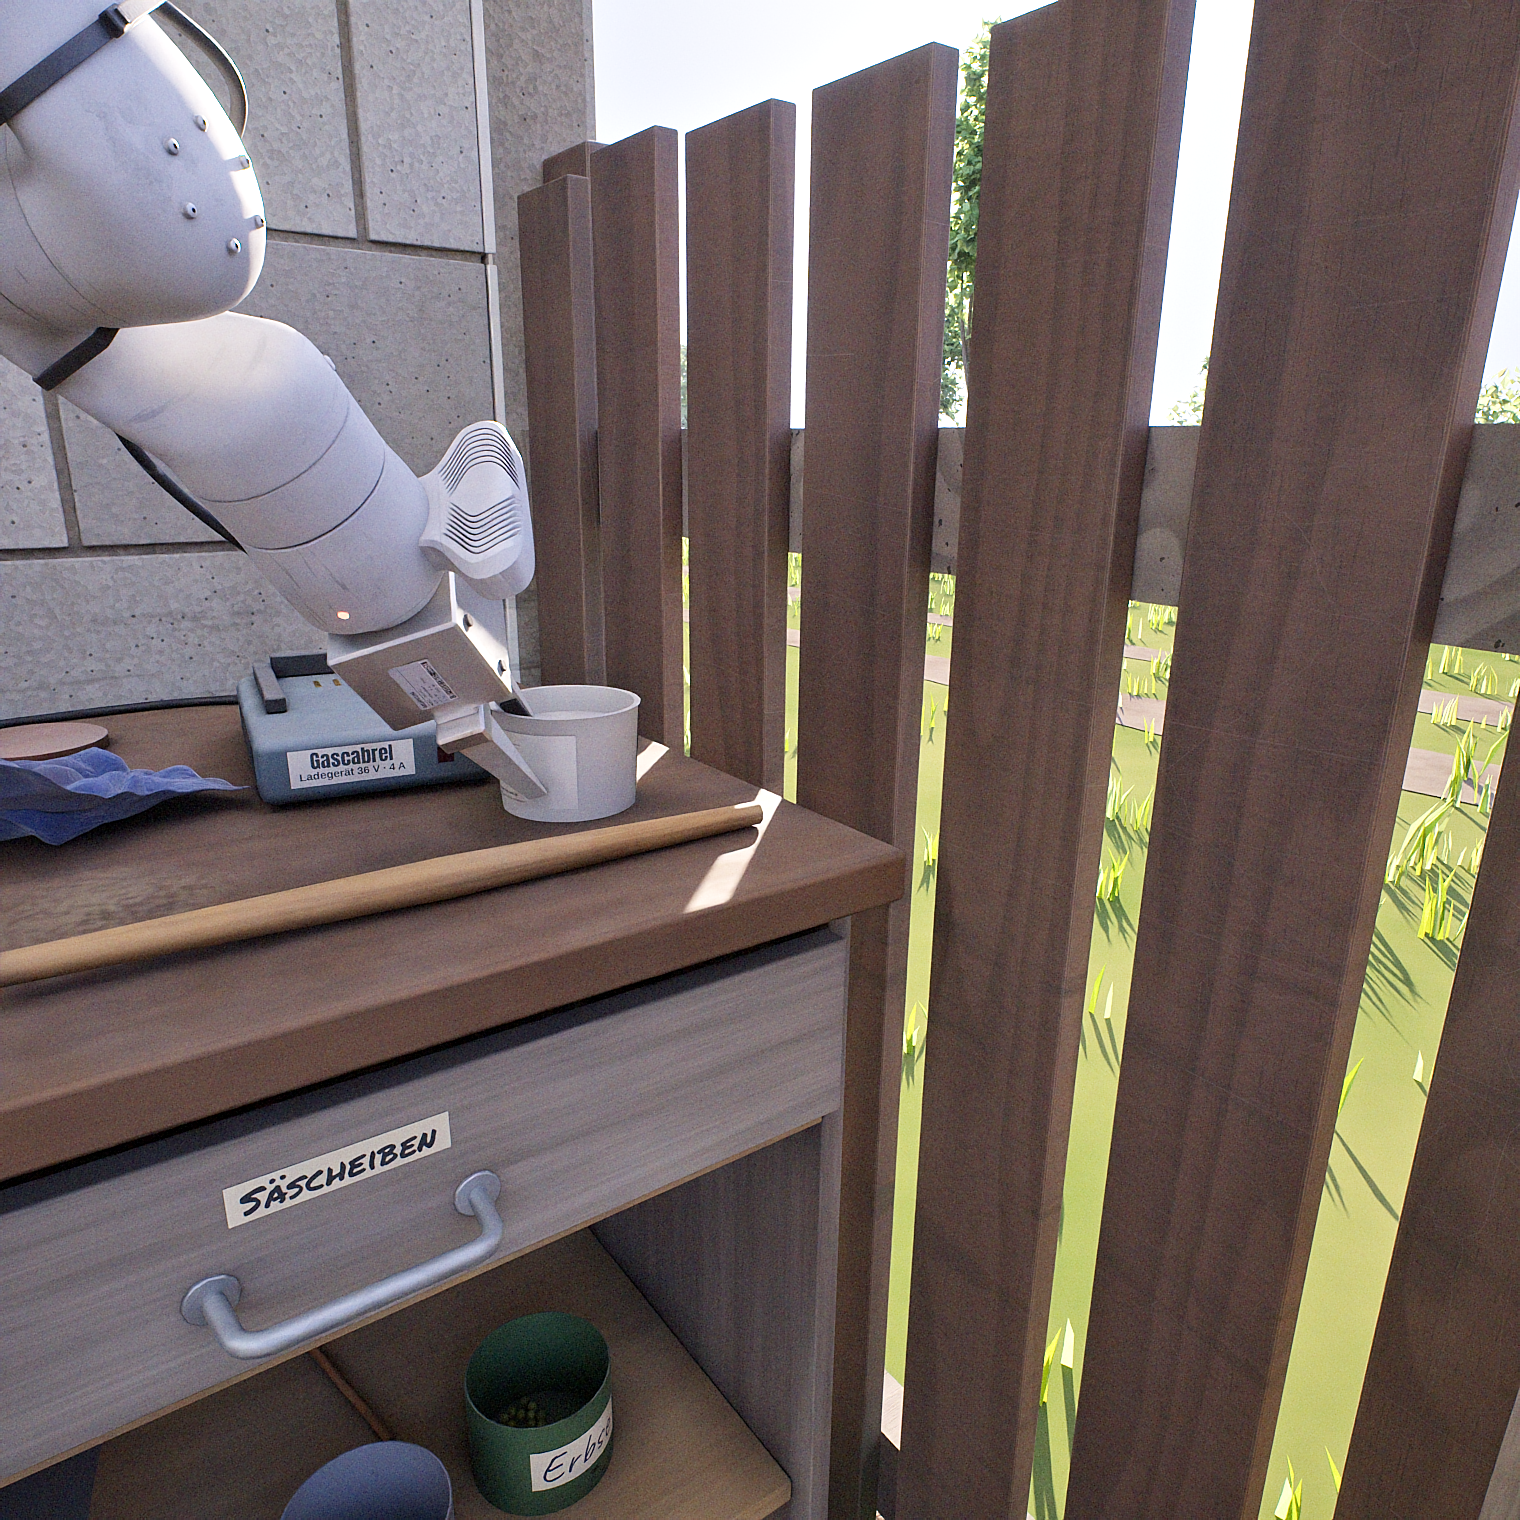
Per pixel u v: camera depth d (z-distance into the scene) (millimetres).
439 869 500
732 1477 748
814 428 649
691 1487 741
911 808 656
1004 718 564
